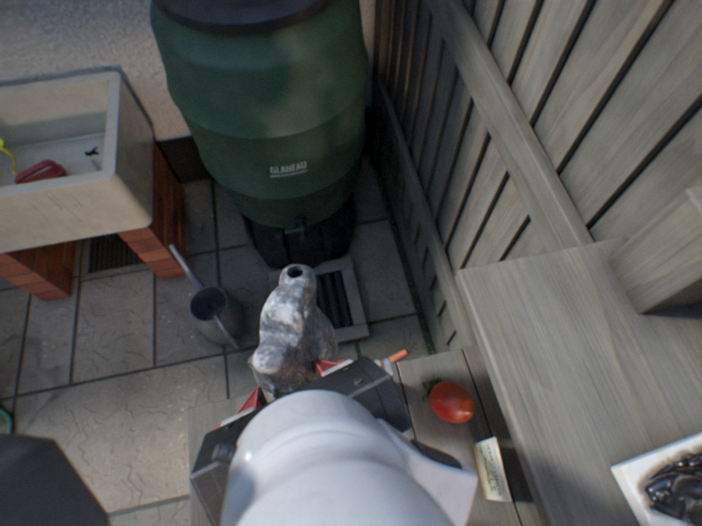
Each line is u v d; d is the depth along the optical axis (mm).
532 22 634
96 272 1734
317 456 157
